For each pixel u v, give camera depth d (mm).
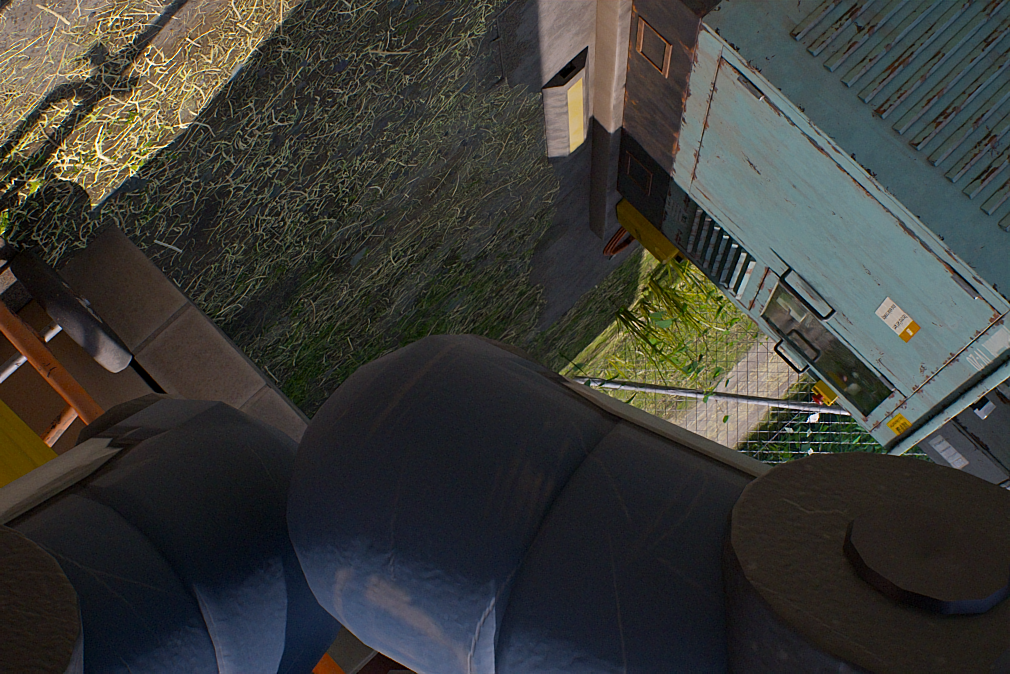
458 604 68
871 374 4653
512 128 4015
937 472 70
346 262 3861
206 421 85
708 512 66
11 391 2672
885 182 3339
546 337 6607
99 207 2651
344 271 3904
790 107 3407
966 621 61
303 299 3832
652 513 66
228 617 78
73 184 2522
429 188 3904
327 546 71
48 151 2385
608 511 66
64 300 2433
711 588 64
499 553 67
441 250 4410
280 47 2700
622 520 66
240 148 2892
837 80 3393
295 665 83
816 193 3667
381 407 72
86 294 2707
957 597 61
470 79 3526
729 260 4619
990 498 69
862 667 58
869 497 68
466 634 68
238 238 3219
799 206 3824
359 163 3408
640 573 65
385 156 3496
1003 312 3331
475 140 3885
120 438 84
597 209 5279
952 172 3330
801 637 59
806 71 3399
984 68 3390
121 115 2468
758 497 66
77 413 2355
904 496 68
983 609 61
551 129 4239
